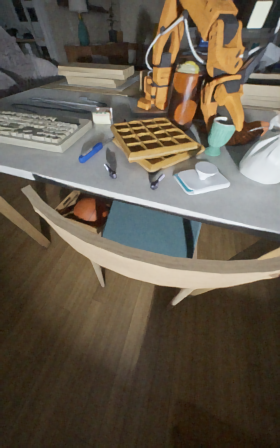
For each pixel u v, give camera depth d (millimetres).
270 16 2503
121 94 648
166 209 244
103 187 263
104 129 418
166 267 170
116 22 3024
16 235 1059
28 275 887
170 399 591
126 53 2909
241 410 575
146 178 280
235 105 257
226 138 294
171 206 236
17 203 1254
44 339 704
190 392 603
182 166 305
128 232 556
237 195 252
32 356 667
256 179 273
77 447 522
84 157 306
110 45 2352
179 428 548
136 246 520
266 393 602
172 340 704
